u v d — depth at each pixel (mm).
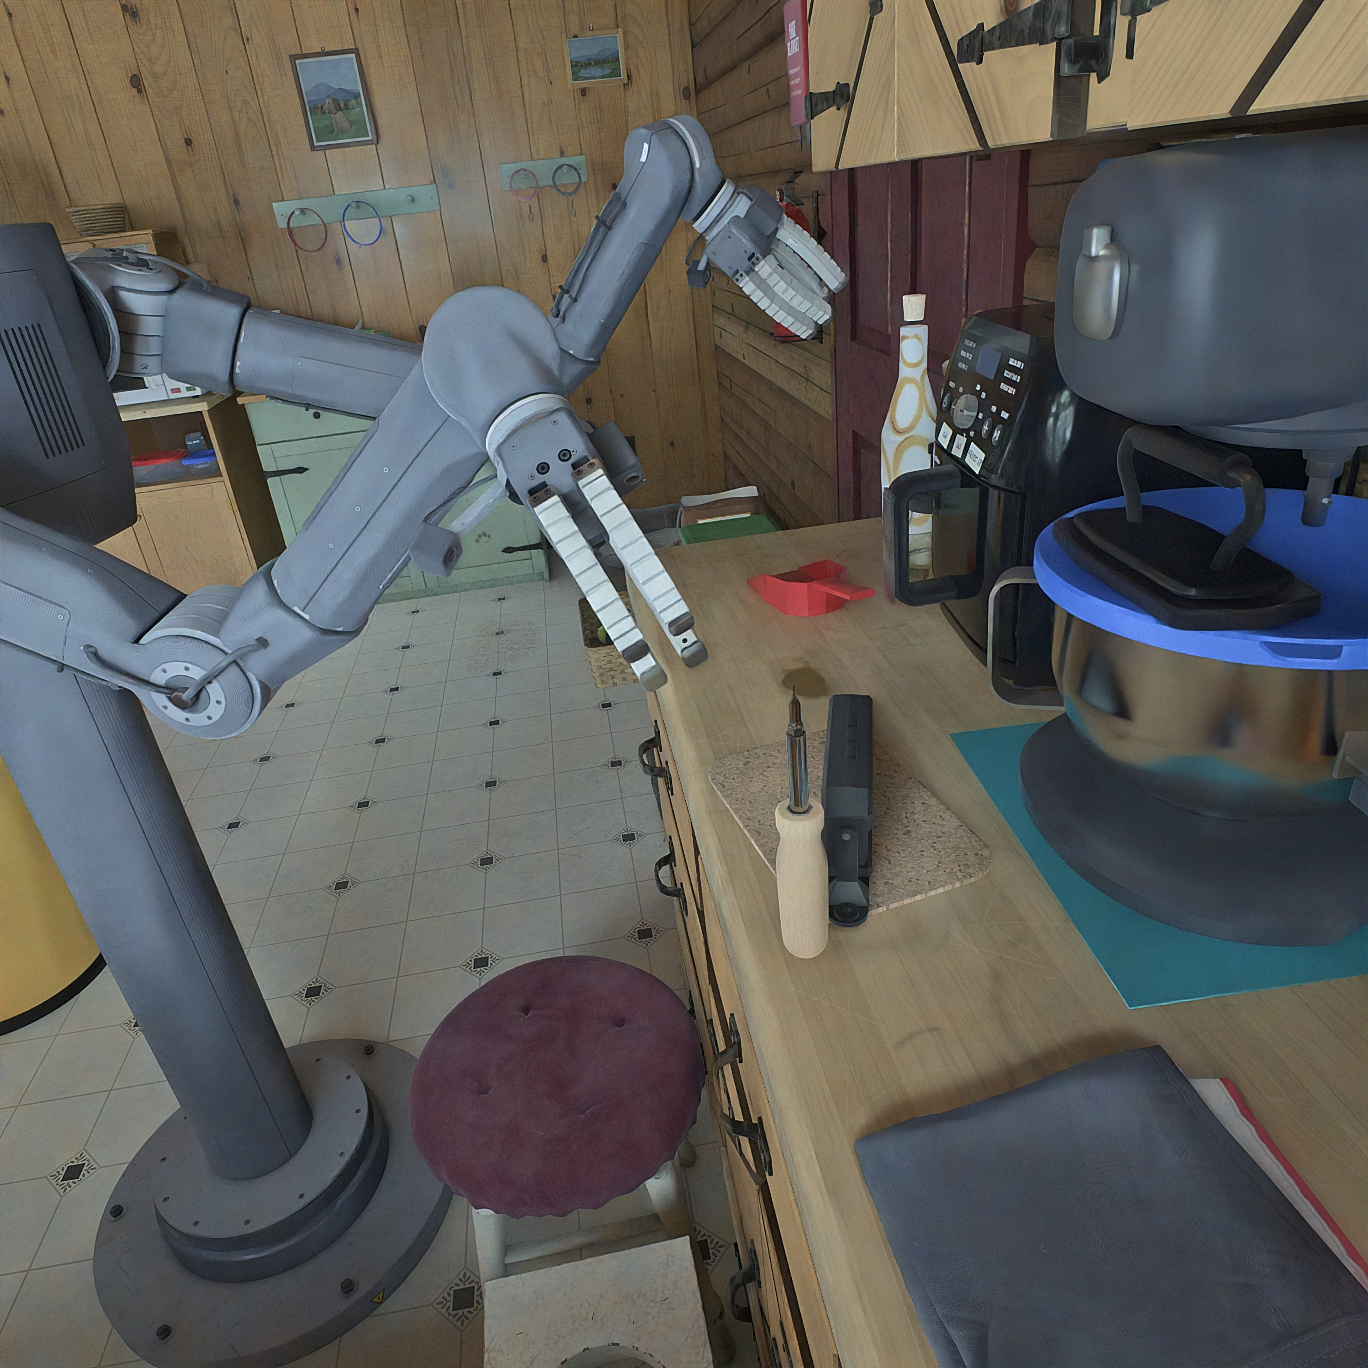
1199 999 510
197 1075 1234
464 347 594
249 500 3556
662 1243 933
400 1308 1291
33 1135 1607
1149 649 502
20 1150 1581
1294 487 718
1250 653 459
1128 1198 403
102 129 3227
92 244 3092
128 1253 1348
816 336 2359
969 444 811
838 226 2069
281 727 2882
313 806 2465
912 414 1145
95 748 1025
